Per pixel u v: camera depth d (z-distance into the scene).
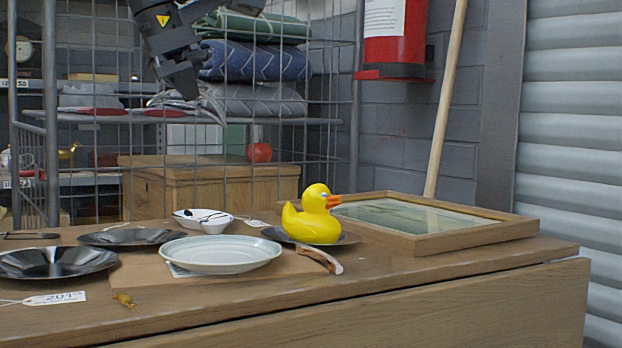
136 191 1.743
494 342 0.830
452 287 0.770
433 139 1.356
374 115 1.667
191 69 0.753
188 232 0.947
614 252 1.040
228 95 1.582
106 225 0.985
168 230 0.909
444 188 1.453
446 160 1.443
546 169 1.145
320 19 1.871
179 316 0.595
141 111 1.439
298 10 1.978
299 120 1.561
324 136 1.885
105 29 3.218
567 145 1.110
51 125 1.226
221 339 0.599
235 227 0.994
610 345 1.045
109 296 0.630
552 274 0.880
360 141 1.727
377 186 1.671
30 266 0.727
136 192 1.743
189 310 0.600
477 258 0.833
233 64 1.544
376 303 0.703
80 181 2.893
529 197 1.180
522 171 1.198
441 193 1.462
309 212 0.866
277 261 0.771
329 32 1.833
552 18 1.123
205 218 1.033
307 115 1.851
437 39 1.448
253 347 0.620
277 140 2.145
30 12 3.011
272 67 1.607
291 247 0.848
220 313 0.619
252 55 1.583
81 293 0.632
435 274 0.781
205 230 0.941
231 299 0.630
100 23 3.200
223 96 1.570
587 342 1.091
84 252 0.772
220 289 0.662
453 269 0.798
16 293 0.629
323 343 0.669
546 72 1.132
